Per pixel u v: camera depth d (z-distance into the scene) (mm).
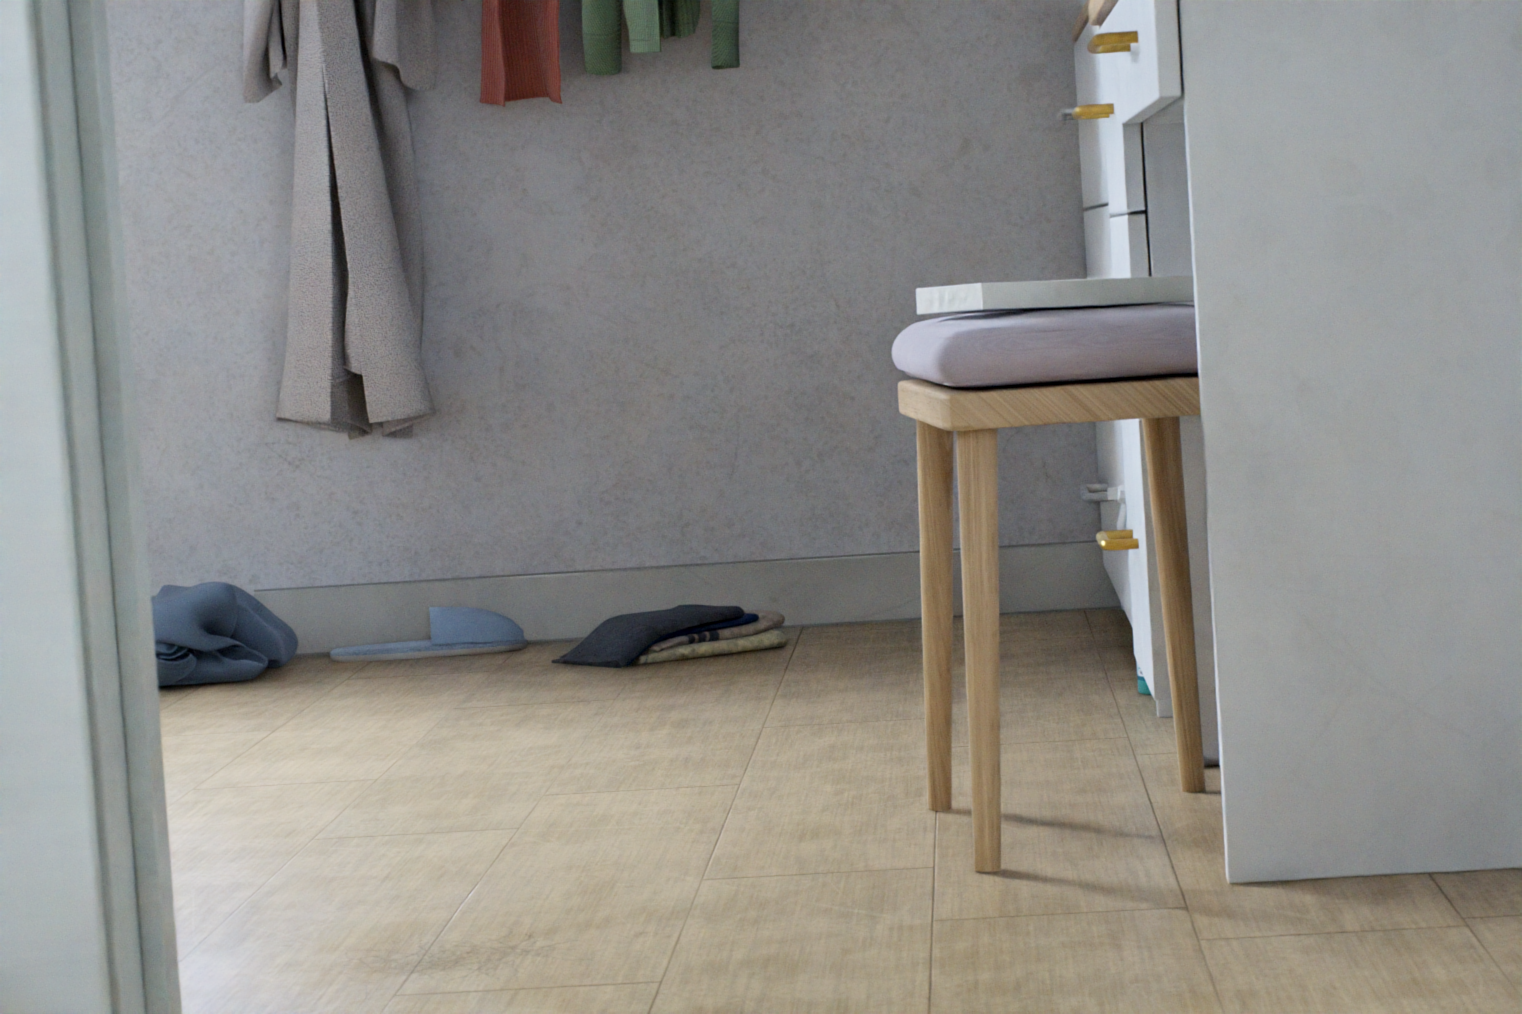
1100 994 2381
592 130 4824
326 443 4876
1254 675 2737
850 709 3939
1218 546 2731
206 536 4895
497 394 4858
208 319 4872
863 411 4832
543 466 4862
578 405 4853
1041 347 2831
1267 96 2704
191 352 4877
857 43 4796
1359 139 2702
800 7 4796
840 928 2671
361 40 4756
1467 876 2718
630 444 4853
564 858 3068
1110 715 3754
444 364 4859
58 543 1673
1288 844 2745
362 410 4801
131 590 1734
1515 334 2707
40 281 1665
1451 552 2722
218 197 4859
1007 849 2970
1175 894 2721
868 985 2458
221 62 4845
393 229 4686
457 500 4872
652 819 3251
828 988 2457
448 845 3178
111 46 4852
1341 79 2700
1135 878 2799
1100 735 3609
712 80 4810
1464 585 2723
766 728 3826
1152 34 2736
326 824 3347
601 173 4828
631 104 4818
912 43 4791
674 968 2560
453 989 2536
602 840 3151
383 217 4667
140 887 1745
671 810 3297
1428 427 2716
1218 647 2737
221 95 4848
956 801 3243
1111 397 2841
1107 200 3997
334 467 4878
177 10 4843
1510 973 2364
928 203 4806
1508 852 2736
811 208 4815
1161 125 3316
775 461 4844
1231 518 2729
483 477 4867
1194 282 2725
